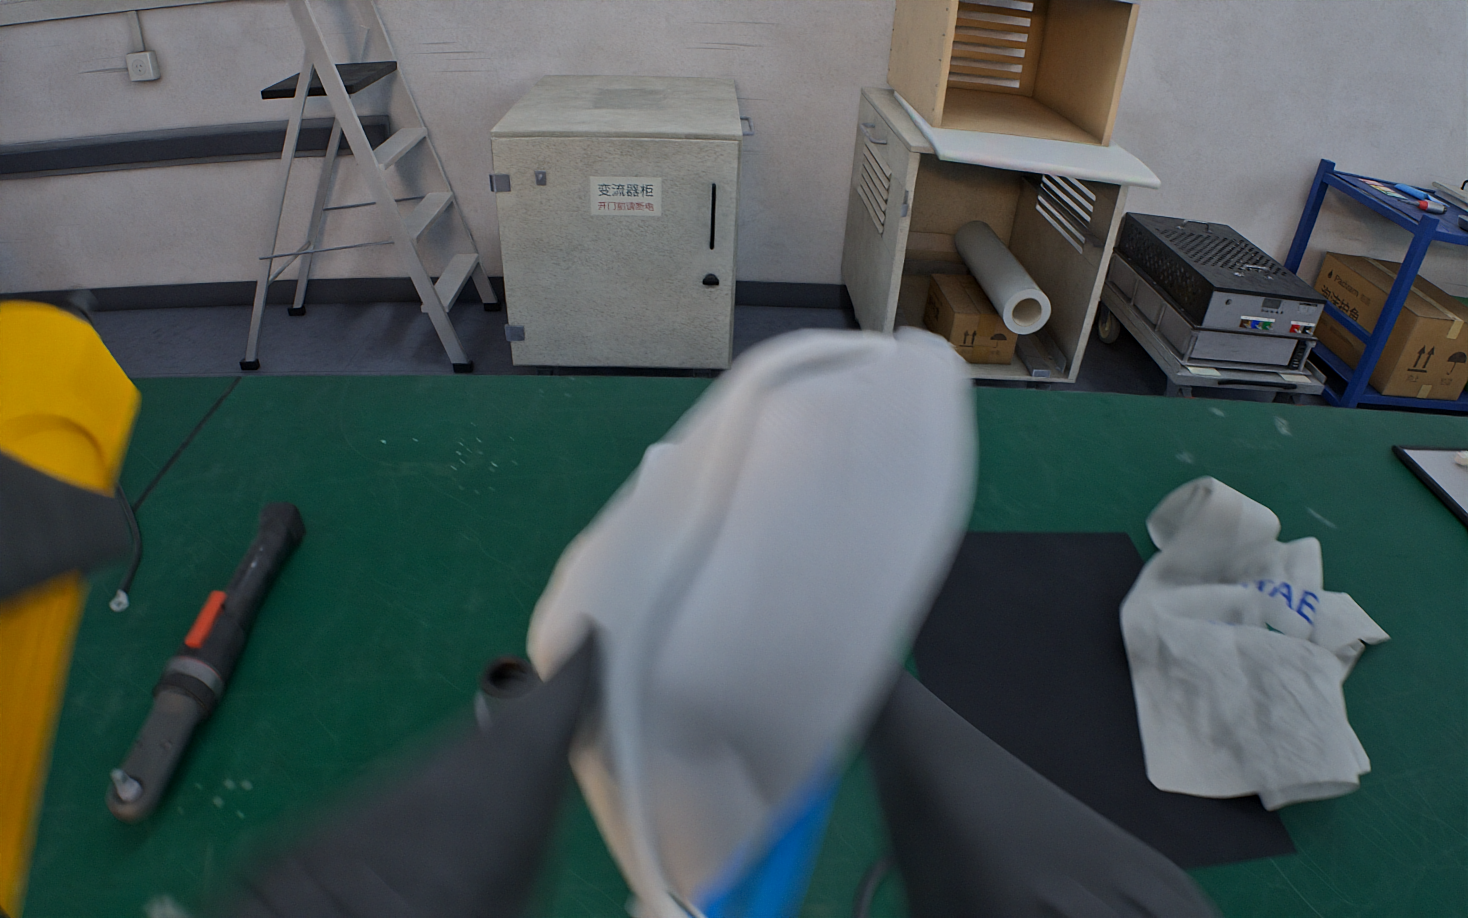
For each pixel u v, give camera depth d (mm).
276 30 2163
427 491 651
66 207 2408
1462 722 504
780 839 152
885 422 142
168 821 403
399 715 478
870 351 204
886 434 139
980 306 2169
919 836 88
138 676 478
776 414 167
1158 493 708
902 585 121
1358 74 2355
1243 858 425
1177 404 841
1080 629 570
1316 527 683
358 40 2126
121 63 2155
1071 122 2093
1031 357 2234
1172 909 61
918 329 2372
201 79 2220
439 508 635
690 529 156
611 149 1758
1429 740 492
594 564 200
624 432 733
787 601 132
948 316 2183
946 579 605
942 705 108
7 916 98
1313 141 2504
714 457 163
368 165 1987
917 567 121
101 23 2074
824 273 2775
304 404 743
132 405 162
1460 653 560
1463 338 2301
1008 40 2254
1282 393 2366
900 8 2136
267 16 2135
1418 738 493
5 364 131
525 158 1757
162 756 406
